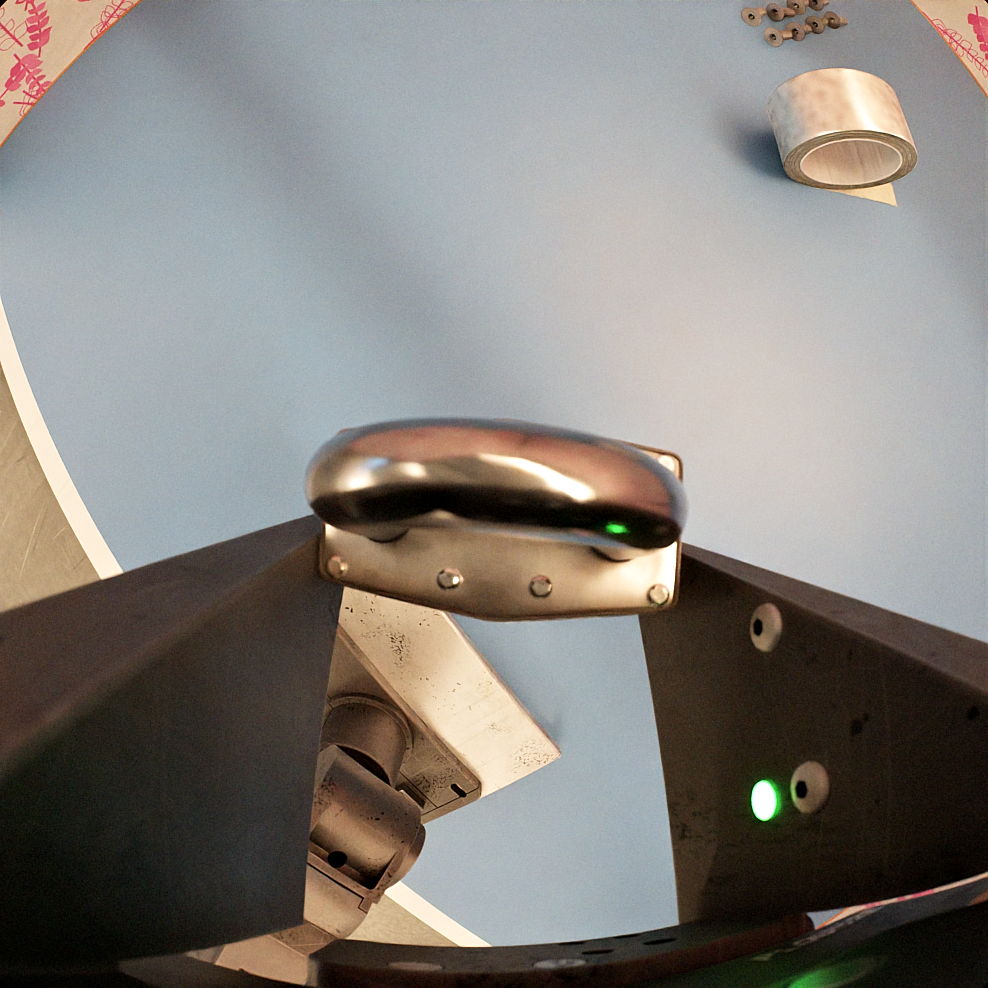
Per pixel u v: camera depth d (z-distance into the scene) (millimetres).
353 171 296
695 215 298
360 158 294
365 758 279
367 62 281
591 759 356
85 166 287
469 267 306
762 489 324
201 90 281
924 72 257
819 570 333
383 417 320
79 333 311
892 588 335
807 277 302
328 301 310
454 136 292
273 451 324
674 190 295
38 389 318
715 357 312
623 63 279
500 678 341
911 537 329
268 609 51
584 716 350
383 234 303
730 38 270
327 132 290
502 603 71
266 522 331
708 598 72
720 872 53
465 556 72
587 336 312
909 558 331
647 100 284
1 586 1316
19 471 1249
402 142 292
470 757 343
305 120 288
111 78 272
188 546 335
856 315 304
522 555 71
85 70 267
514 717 337
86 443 324
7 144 275
